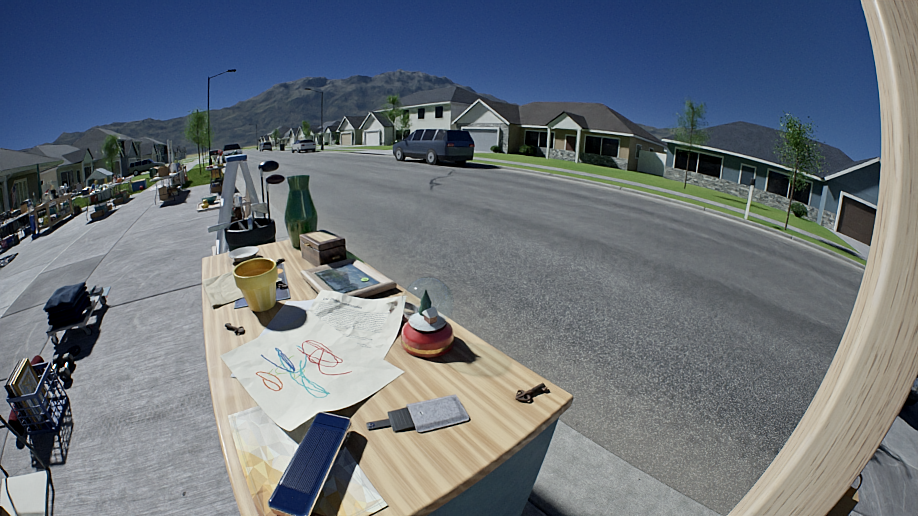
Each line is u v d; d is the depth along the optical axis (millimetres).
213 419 1262
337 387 475
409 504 303
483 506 446
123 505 643
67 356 1183
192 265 3031
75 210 6916
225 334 573
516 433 407
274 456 337
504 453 377
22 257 2864
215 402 403
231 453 326
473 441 395
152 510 700
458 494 336
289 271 885
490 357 569
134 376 1366
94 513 515
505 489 477
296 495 271
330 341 587
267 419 393
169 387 1377
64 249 3386
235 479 292
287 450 350
